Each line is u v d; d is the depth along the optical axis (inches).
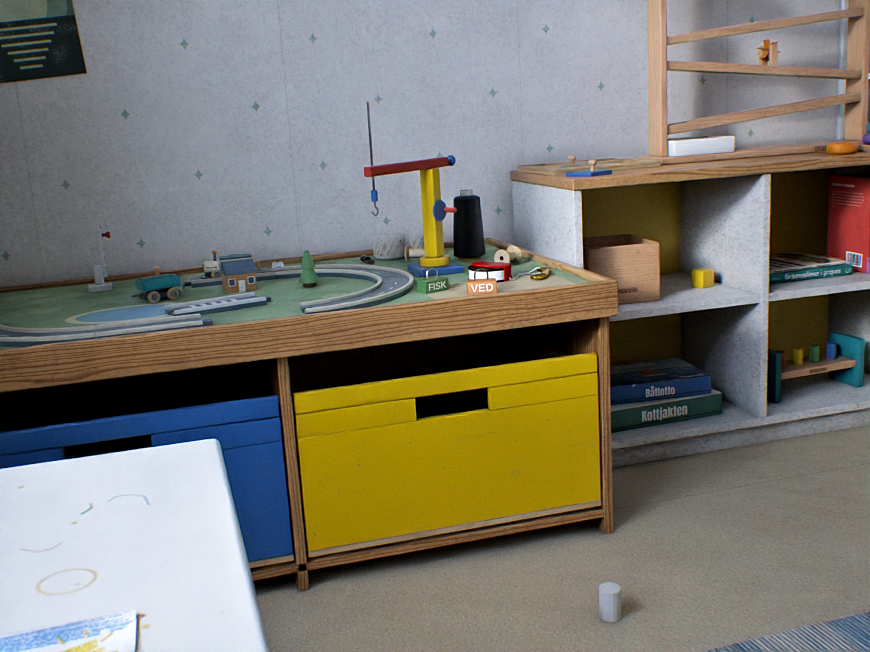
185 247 82.18
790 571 63.32
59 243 79.38
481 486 66.87
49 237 79.08
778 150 86.75
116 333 58.55
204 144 80.97
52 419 79.38
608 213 91.30
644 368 88.57
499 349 85.91
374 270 75.77
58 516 28.67
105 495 30.06
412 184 86.49
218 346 58.69
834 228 91.71
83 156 78.59
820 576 62.45
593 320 67.68
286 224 84.13
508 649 56.32
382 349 85.95
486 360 88.89
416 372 87.25
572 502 69.09
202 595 23.43
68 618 22.72
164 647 21.23
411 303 61.66
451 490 66.30
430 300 62.24
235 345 58.96
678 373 86.40
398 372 86.79
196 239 82.30
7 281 78.86
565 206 77.45
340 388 62.77
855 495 74.21
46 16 75.78
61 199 78.77
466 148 87.20
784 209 96.43
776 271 85.93
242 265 71.90
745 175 79.28
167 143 80.16
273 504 63.01
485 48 85.90
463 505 66.77
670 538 68.96
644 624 58.09
